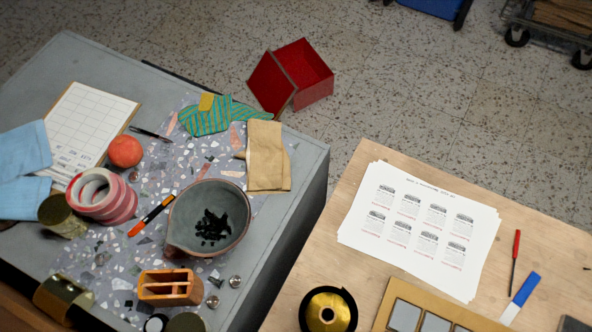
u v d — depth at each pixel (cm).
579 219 195.9
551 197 201.1
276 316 93.4
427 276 96.6
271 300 128.4
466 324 90.3
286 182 106.0
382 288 95.7
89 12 261.9
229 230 99.9
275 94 218.4
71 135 115.2
